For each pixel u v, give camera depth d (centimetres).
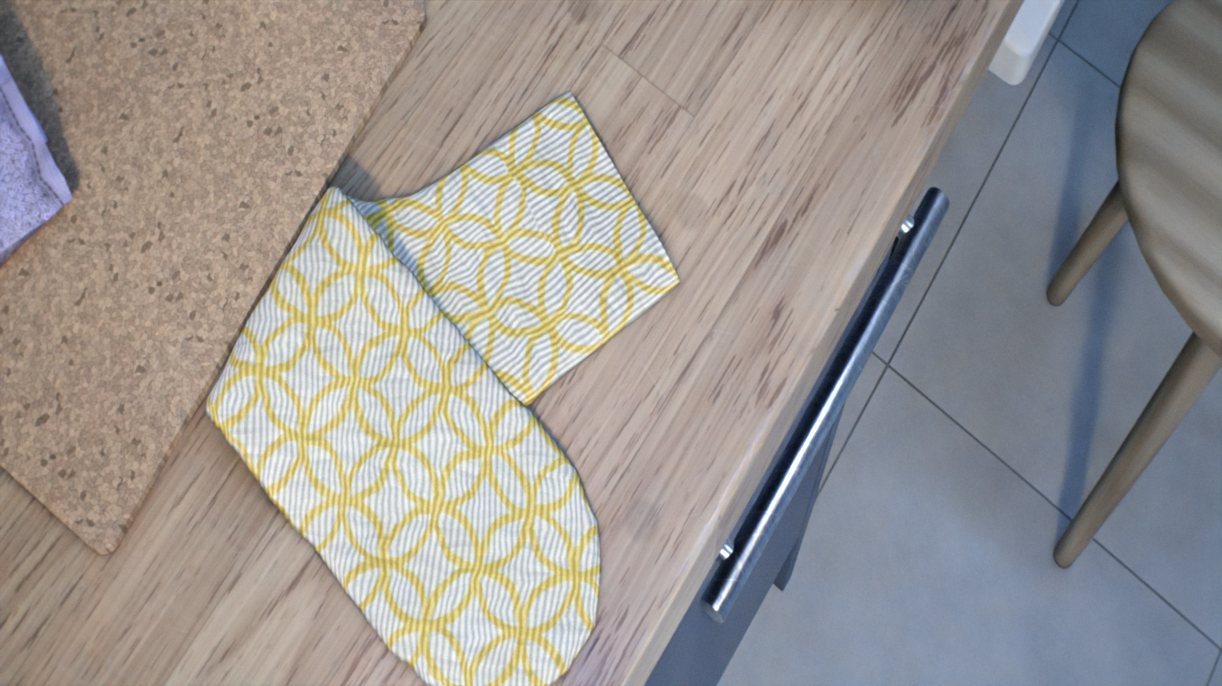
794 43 44.5
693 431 39.5
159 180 42.6
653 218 42.1
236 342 39.4
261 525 38.7
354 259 40.2
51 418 39.6
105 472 39.0
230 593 37.9
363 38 44.4
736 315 40.8
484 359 40.1
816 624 129.4
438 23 45.0
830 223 41.9
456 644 36.9
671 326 40.7
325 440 38.8
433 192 42.3
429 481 38.6
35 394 39.9
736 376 40.1
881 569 131.3
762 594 110.9
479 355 40.0
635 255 41.2
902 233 54.6
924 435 136.3
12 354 40.4
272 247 41.6
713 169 42.7
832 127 43.2
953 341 140.1
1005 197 146.3
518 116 43.6
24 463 39.1
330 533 38.2
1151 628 128.3
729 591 49.0
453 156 43.1
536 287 41.0
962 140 149.1
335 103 43.5
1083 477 134.2
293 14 44.9
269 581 38.1
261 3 45.1
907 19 44.8
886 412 137.3
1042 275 142.7
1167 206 94.6
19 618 37.7
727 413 39.7
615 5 45.2
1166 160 96.0
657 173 42.7
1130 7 155.8
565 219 41.8
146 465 39.0
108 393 39.9
